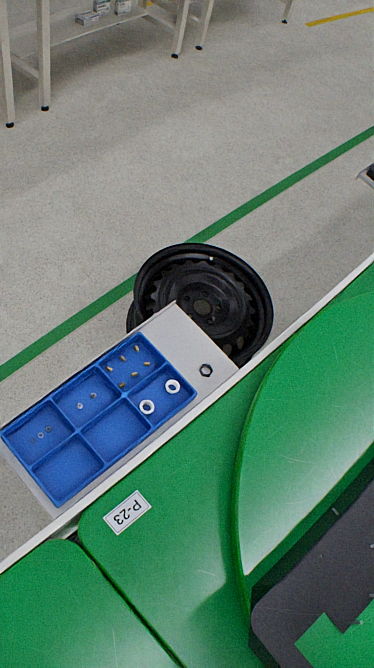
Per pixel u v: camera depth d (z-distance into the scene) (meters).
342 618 0.706
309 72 2.471
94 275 1.909
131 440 0.856
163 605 0.760
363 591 0.719
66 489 0.828
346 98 2.398
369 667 0.679
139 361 0.905
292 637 0.699
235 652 0.734
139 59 2.429
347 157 2.204
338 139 2.251
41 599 0.763
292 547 0.739
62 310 1.855
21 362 1.783
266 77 2.418
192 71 2.402
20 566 0.780
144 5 2.539
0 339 1.814
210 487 0.823
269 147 2.194
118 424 0.866
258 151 2.180
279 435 0.810
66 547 0.791
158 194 2.058
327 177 2.140
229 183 2.094
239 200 2.060
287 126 2.262
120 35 2.523
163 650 0.737
